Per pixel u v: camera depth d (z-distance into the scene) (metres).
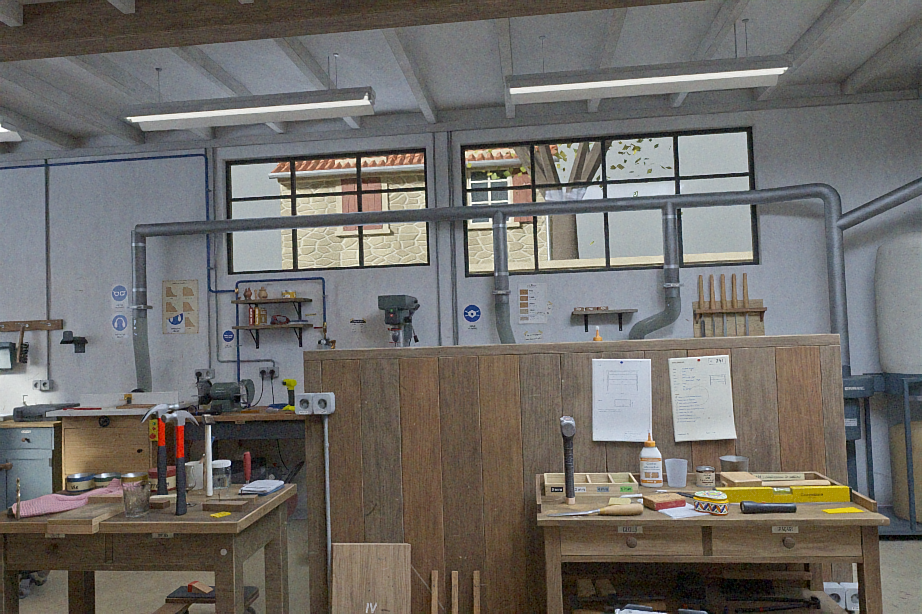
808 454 2.289
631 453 2.357
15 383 5.180
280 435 4.329
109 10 3.088
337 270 4.912
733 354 2.328
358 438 2.472
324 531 2.476
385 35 3.377
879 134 4.508
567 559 1.906
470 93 4.522
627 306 4.664
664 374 2.353
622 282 4.673
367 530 2.457
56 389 5.139
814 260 4.530
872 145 4.511
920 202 4.464
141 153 5.120
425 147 4.920
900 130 4.493
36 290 5.185
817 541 1.831
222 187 5.040
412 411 2.452
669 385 2.350
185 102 3.858
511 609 2.388
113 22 3.084
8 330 5.177
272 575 2.375
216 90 4.310
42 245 5.191
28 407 4.818
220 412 4.382
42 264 5.186
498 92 4.522
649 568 2.338
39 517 2.107
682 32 3.690
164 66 3.907
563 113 4.758
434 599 2.386
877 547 1.809
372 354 2.476
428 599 2.424
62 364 5.140
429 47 3.772
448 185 4.821
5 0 3.036
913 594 3.177
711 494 1.907
